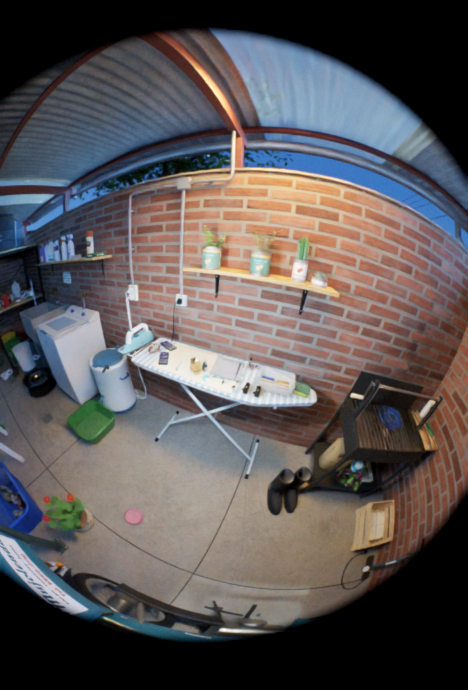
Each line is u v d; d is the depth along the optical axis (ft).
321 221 2.331
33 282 7.816
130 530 2.348
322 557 1.321
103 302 5.413
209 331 4.208
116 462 3.937
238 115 1.782
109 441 4.491
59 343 4.307
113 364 4.693
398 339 2.342
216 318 3.988
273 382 3.090
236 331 3.915
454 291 1.174
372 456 1.916
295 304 3.152
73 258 4.624
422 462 1.426
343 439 2.592
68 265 5.580
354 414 2.519
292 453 4.321
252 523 2.645
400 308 2.146
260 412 4.565
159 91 1.090
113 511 2.693
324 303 2.892
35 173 2.665
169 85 0.955
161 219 3.504
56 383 6.217
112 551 1.735
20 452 3.182
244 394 2.891
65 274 5.849
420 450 1.373
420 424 1.763
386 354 2.578
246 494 3.363
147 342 4.298
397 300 2.136
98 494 2.996
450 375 1.508
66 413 5.062
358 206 1.874
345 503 2.496
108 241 4.335
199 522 2.731
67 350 4.602
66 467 3.394
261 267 2.651
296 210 2.432
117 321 5.470
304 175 2.059
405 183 1.341
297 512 2.701
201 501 3.228
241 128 2.071
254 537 2.304
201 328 4.257
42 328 4.575
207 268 3.033
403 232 1.586
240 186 2.619
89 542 1.762
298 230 2.579
